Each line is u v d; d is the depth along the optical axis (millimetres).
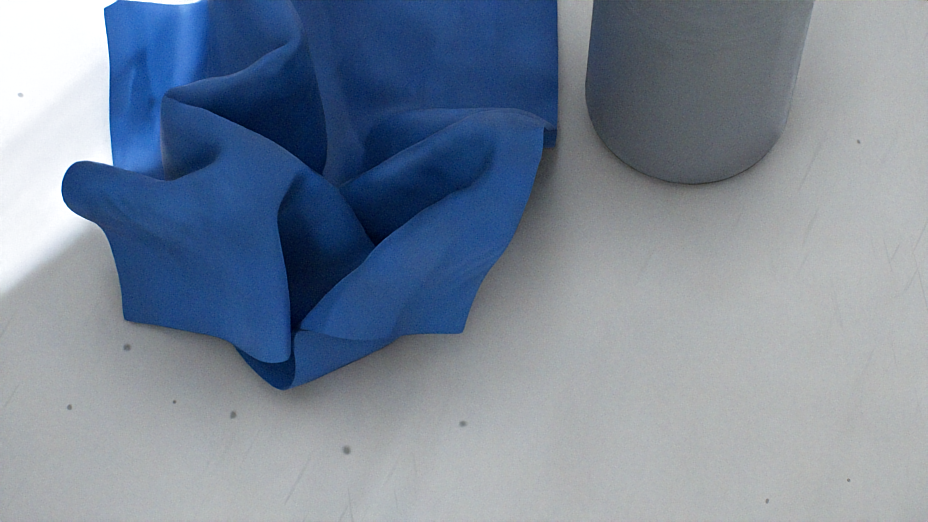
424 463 904
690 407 916
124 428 908
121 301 930
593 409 915
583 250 943
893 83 977
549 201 952
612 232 946
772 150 963
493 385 918
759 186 956
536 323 929
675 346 926
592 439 910
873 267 942
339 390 916
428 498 899
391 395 916
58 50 977
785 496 901
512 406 915
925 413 916
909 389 920
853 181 958
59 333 924
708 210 951
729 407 916
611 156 961
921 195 956
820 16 990
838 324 931
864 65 980
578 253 942
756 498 901
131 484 899
